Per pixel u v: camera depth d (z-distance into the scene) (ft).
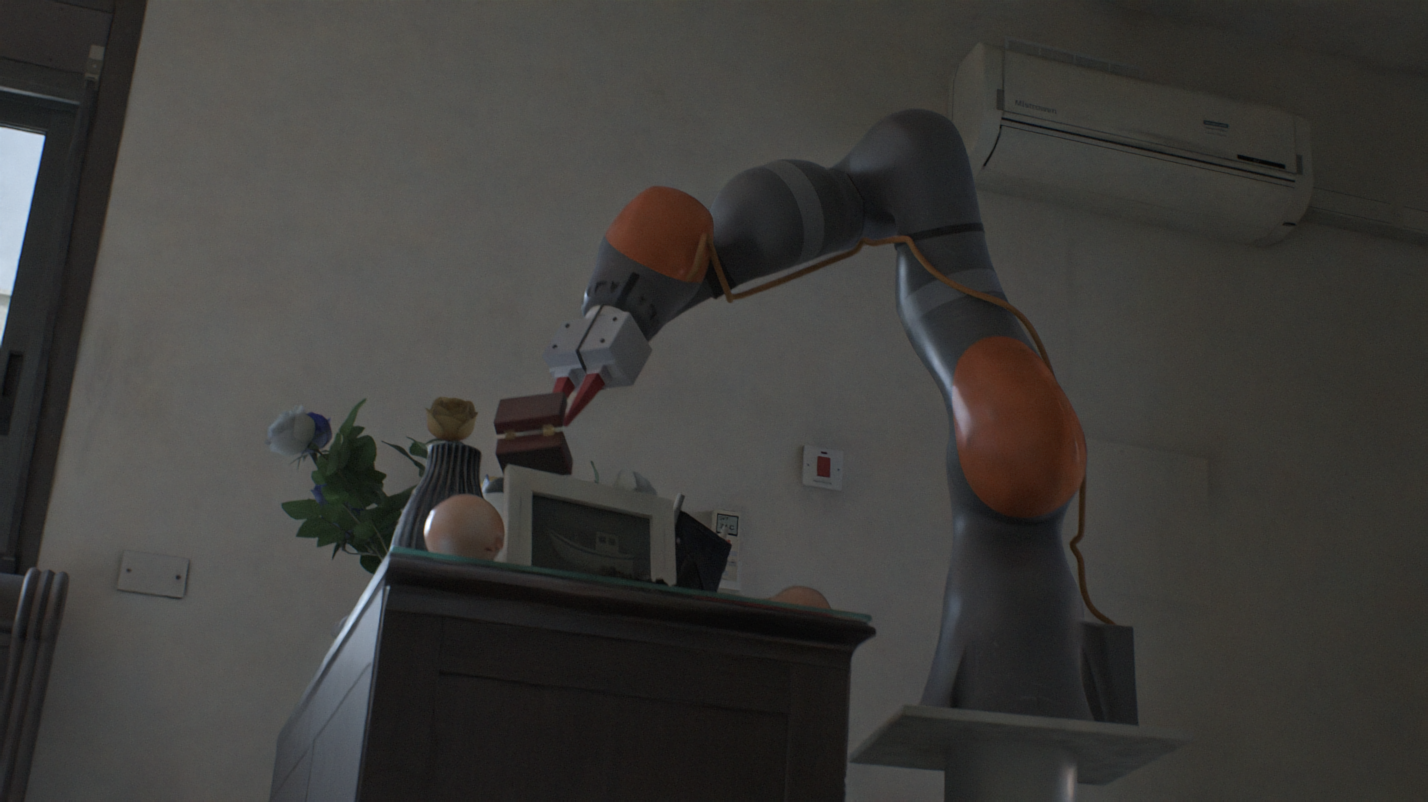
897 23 14.487
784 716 6.442
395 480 12.215
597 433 12.726
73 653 11.310
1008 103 13.735
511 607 6.232
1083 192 14.126
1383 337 14.914
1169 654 13.482
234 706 11.486
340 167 12.777
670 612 6.395
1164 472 13.941
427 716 6.071
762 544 12.828
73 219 12.098
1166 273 14.499
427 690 6.097
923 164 8.135
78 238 12.069
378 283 12.599
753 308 13.365
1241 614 13.757
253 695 11.538
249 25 12.904
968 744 7.474
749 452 13.011
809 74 14.110
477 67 13.315
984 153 13.778
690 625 6.385
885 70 14.321
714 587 8.084
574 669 6.261
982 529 7.976
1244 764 13.384
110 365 11.907
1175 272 14.526
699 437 12.936
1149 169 14.011
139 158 12.383
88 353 11.890
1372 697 13.862
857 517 13.098
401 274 12.667
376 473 9.226
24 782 10.407
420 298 12.654
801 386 13.286
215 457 11.920
